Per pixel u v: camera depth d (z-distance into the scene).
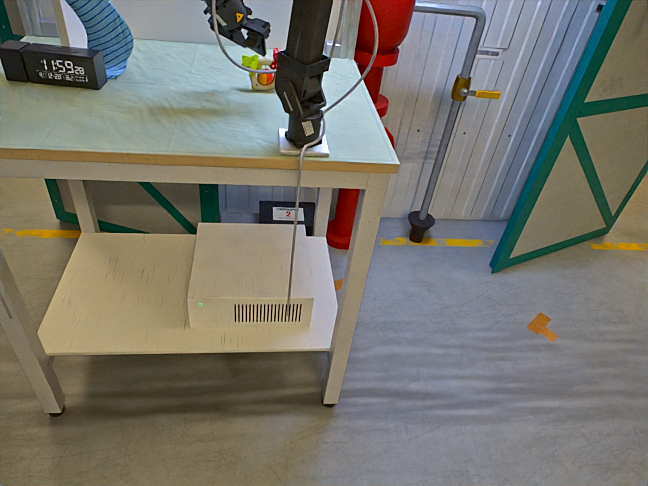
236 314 1.317
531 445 1.426
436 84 1.842
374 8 1.412
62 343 1.249
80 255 1.507
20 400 1.362
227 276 1.334
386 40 1.474
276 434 1.367
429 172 2.111
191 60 1.190
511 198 2.243
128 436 1.316
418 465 1.342
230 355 1.559
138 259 1.521
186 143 0.872
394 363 1.605
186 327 1.334
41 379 1.221
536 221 1.913
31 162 0.830
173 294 1.423
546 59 1.818
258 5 1.247
